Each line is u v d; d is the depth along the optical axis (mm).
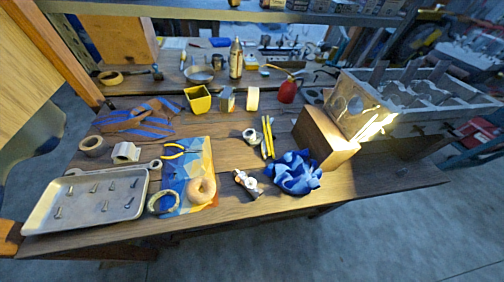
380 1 662
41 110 526
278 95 762
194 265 1019
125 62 831
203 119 649
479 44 2532
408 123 391
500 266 1154
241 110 704
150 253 949
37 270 946
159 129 591
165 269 995
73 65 535
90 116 1764
